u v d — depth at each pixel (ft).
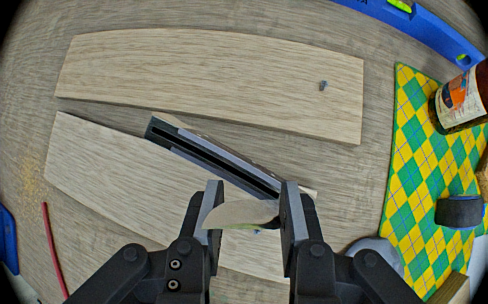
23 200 0.919
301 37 0.912
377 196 0.830
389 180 0.821
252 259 0.771
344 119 0.802
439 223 0.735
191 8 0.956
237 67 0.842
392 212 0.806
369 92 0.873
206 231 0.279
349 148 0.856
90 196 0.826
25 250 0.888
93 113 0.932
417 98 0.846
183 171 0.814
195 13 0.951
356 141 0.792
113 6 0.996
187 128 0.525
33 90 0.987
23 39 1.065
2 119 1.000
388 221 0.804
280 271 0.761
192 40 0.865
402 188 0.813
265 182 0.523
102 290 0.187
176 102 0.842
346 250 0.816
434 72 0.865
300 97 0.819
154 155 0.826
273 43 0.846
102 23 0.988
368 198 0.832
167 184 0.813
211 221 0.274
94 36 0.908
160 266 0.245
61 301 0.846
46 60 1.002
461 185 0.788
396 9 0.813
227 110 0.828
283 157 0.866
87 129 0.856
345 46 0.899
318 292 0.201
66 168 0.846
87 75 0.885
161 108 0.846
